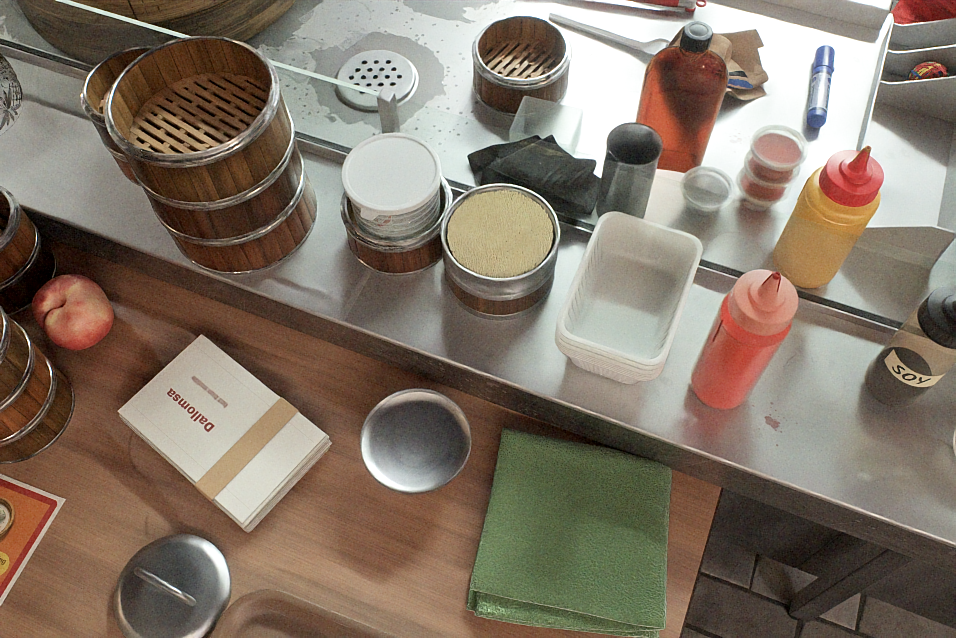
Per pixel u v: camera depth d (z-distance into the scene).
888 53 1.140
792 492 0.890
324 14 1.245
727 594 1.648
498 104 1.129
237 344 1.063
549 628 0.888
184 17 1.139
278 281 1.013
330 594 0.908
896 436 0.903
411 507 0.955
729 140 1.112
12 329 0.895
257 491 0.934
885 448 0.897
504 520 0.923
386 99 0.971
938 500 0.868
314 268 1.022
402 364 1.017
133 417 0.981
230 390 0.996
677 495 0.957
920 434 0.904
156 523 0.950
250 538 0.940
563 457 0.959
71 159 1.114
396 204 0.924
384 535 0.939
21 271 1.050
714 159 1.097
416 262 0.998
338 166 1.100
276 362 1.049
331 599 0.906
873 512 0.863
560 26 1.224
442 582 0.913
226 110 0.944
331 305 0.996
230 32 1.190
